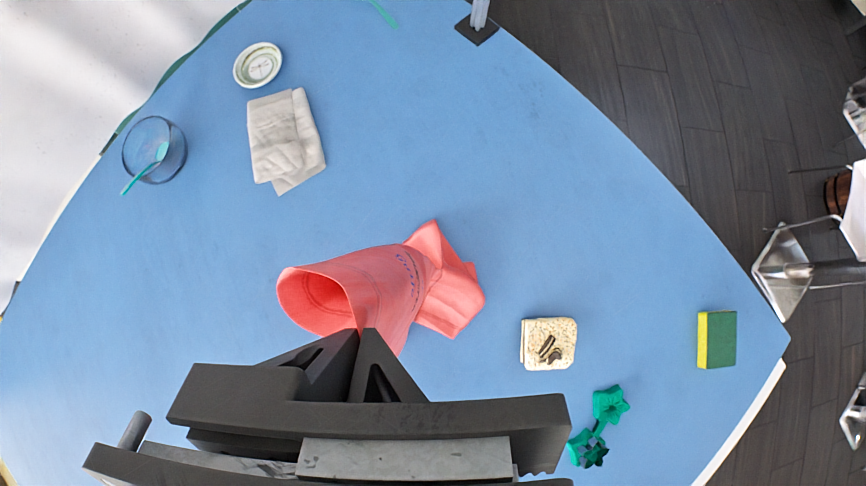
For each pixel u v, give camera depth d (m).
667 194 0.591
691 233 0.585
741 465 1.376
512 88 0.603
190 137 0.584
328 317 0.179
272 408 0.069
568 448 0.545
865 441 1.385
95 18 0.395
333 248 0.570
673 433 0.549
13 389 0.520
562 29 1.573
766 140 1.551
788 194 1.524
